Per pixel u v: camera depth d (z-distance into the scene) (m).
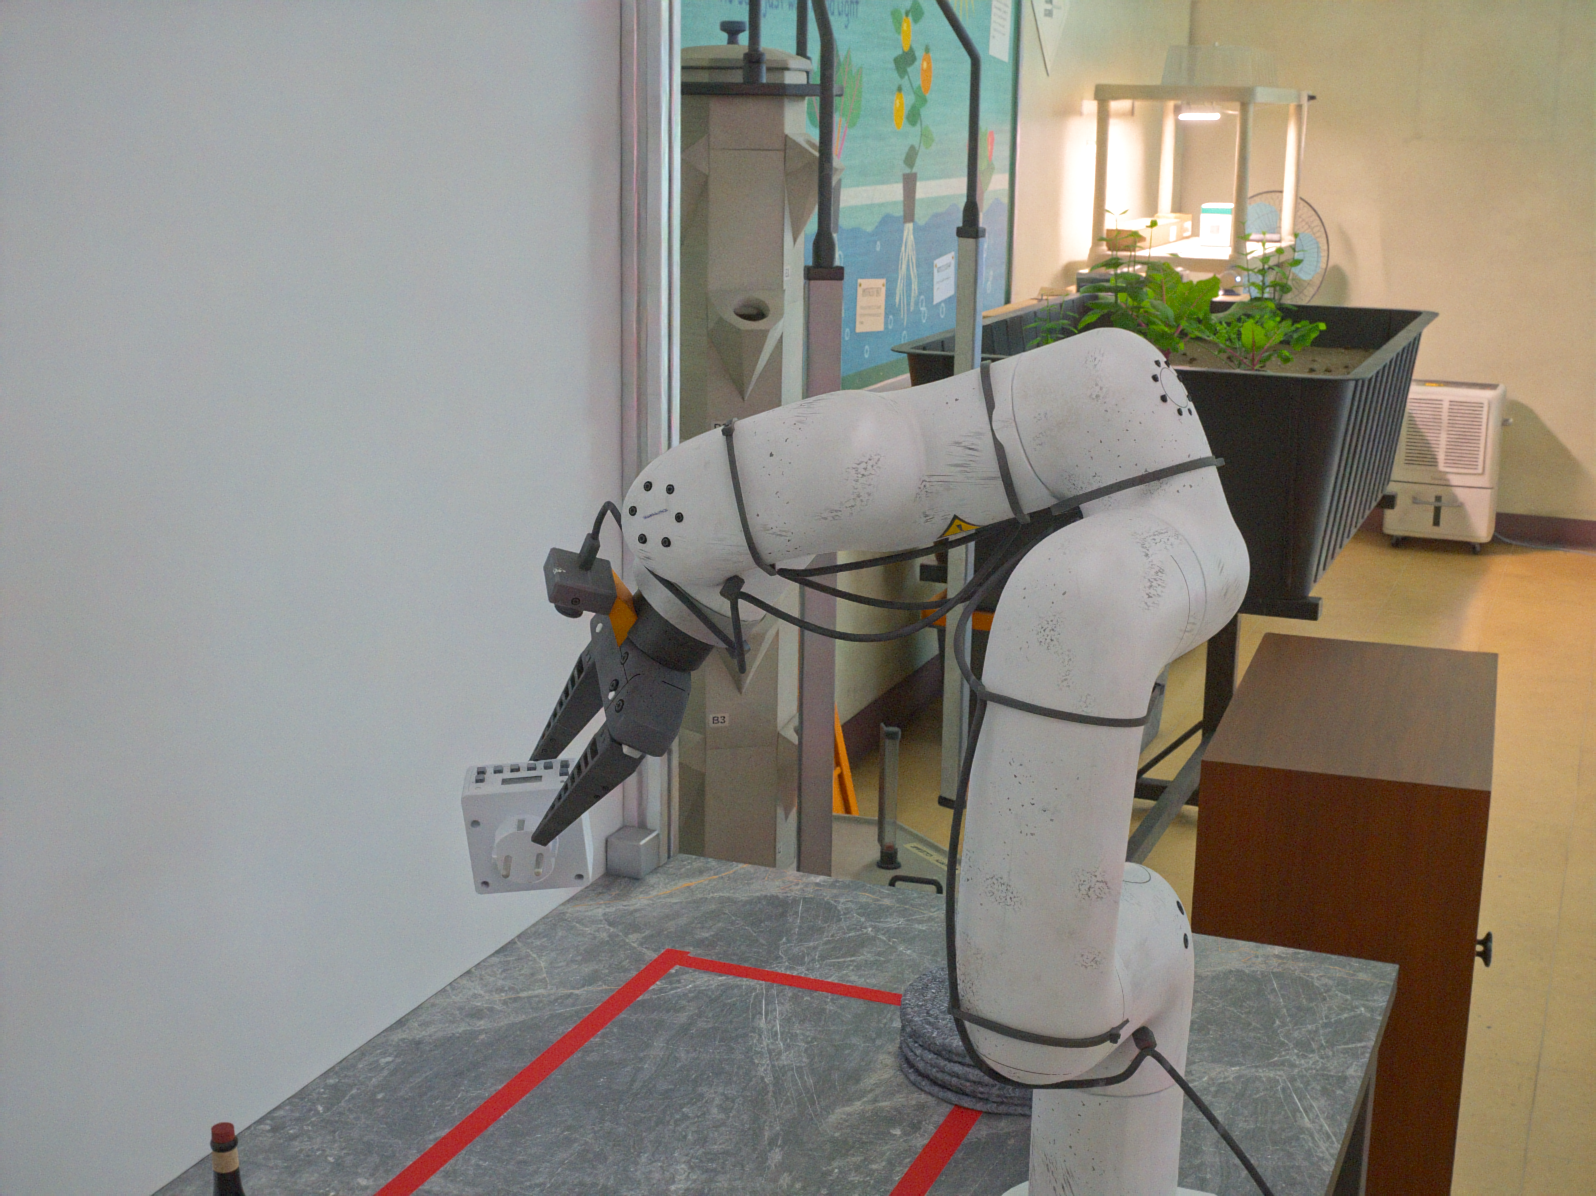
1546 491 7.164
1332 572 6.734
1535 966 3.652
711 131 2.490
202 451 1.360
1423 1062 2.261
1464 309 7.138
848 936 1.842
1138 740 0.959
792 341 2.614
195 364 1.345
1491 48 6.930
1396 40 7.036
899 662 4.992
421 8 1.544
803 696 2.281
